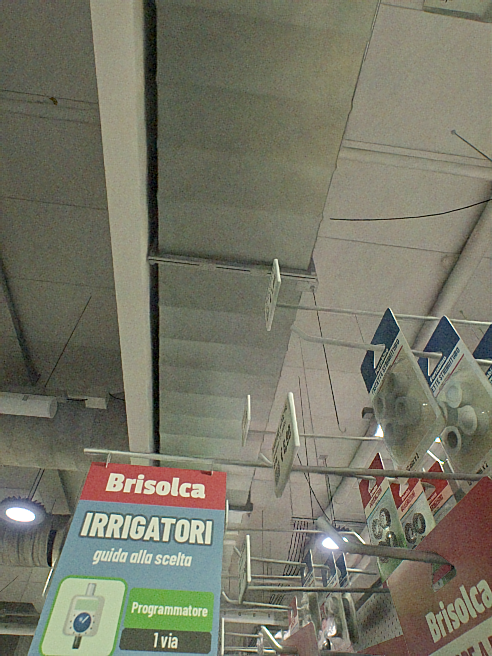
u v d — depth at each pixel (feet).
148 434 6.656
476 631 0.565
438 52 6.908
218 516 1.695
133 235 4.381
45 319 10.691
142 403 6.147
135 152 3.836
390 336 1.008
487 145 7.854
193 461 1.872
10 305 10.031
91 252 9.411
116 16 3.188
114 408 10.178
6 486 16.119
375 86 7.238
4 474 15.548
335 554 19.854
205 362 5.906
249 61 3.562
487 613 0.547
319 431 13.632
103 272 9.751
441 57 6.953
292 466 0.749
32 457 9.939
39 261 9.577
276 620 17.359
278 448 0.807
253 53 3.525
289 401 0.757
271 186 4.261
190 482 1.792
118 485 1.740
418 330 10.803
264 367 5.959
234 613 14.053
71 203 8.664
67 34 6.799
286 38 3.455
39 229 9.058
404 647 0.964
